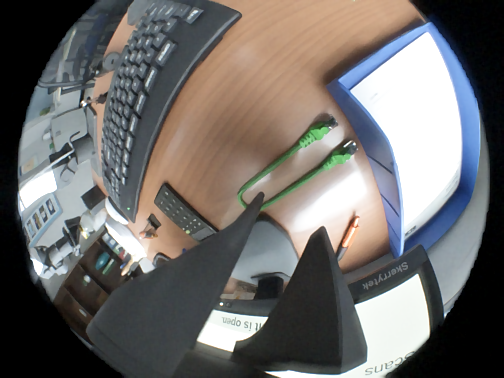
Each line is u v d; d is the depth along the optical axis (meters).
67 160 0.111
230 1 0.059
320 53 0.080
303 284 0.055
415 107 0.064
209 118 0.129
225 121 0.128
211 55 0.096
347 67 0.079
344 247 0.165
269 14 0.067
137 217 0.277
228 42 0.088
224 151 0.143
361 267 0.220
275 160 0.138
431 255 0.083
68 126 0.669
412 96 0.060
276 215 0.172
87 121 0.152
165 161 0.166
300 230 0.178
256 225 0.168
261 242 0.184
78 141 0.135
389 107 0.077
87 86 0.466
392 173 0.069
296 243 0.194
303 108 0.109
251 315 0.120
